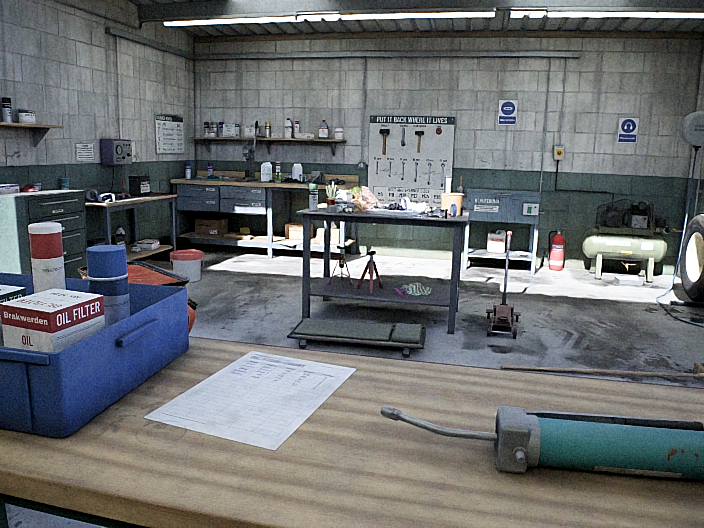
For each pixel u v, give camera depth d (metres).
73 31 4.941
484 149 6.520
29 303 0.768
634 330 4.227
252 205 6.557
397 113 6.662
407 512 0.585
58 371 0.688
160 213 6.616
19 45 4.354
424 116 6.577
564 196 6.413
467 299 5.030
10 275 1.092
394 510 0.588
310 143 6.967
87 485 0.611
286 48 6.811
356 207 4.244
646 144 6.112
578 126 6.238
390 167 6.779
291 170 7.087
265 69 6.918
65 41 4.855
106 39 5.400
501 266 6.541
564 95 6.211
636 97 6.045
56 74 4.787
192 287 5.197
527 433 0.646
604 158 6.239
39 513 1.924
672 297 5.273
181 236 6.906
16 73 4.352
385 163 6.783
